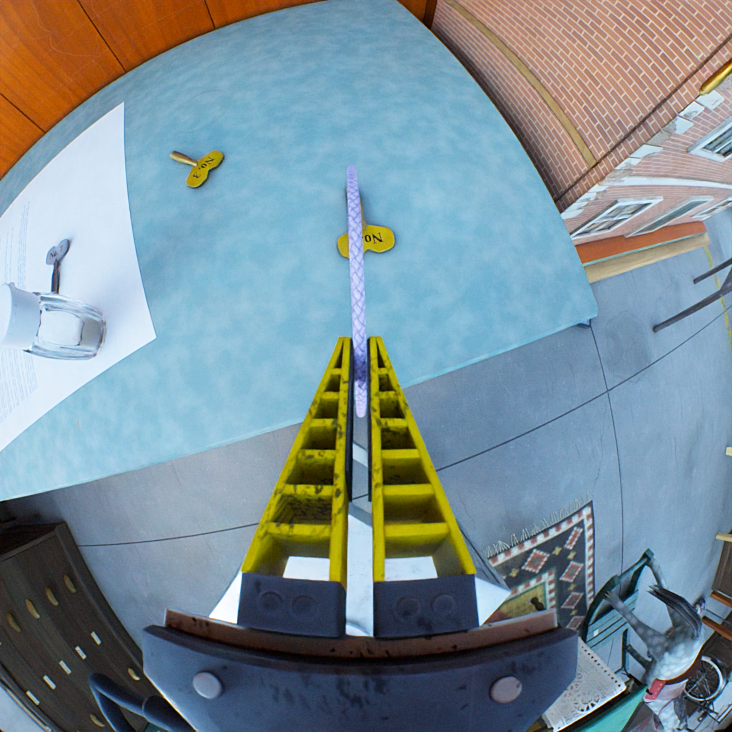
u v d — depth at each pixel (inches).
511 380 40.62
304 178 8.33
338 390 4.22
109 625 33.55
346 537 3.05
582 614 38.36
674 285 42.31
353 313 4.13
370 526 15.01
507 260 8.30
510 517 39.59
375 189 8.34
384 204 8.32
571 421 40.48
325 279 8.17
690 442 40.70
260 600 2.01
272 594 2.05
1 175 8.22
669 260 42.59
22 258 8.03
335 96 8.54
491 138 8.55
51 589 26.04
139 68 8.67
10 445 7.61
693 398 41.19
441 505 2.67
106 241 8.12
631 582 37.50
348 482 3.22
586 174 8.73
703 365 41.63
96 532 37.96
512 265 8.30
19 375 7.78
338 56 8.69
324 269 8.19
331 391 4.13
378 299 8.17
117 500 38.52
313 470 3.29
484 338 8.17
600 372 40.96
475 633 2.01
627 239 18.42
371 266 8.21
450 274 8.24
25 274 8.00
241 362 8.02
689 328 41.93
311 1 9.07
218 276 8.13
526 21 6.20
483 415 40.31
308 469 3.27
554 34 5.65
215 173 8.31
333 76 8.61
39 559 27.18
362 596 14.70
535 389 40.62
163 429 7.88
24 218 8.13
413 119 8.53
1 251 8.03
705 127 3.79
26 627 15.35
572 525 39.48
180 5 6.46
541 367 40.80
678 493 40.09
